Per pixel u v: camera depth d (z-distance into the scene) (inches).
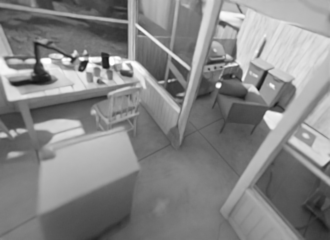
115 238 65.34
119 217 60.77
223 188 89.20
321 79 41.81
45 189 43.12
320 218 89.45
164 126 105.33
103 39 188.22
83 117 101.20
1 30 77.93
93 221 53.02
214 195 85.19
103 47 175.58
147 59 128.43
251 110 111.59
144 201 75.51
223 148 110.00
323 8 39.23
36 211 66.91
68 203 42.74
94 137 55.66
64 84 76.91
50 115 97.56
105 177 47.41
